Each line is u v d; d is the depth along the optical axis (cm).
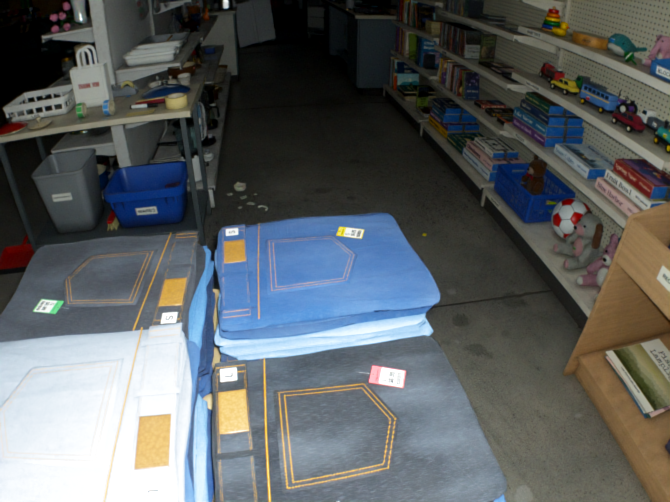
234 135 378.3
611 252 175.4
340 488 47.5
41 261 75.5
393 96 432.0
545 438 145.9
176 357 52.6
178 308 66.0
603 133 206.1
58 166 227.6
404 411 56.1
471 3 274.3
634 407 139.8
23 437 41.7
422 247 242.7
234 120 410.7
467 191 296.6
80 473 39.4
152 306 66.3
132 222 226.0
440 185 303.0
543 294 210.5
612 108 172.8
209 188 269.4
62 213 216.4
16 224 263.4
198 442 57.3
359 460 50.4
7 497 36.0
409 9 380.9
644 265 122.1
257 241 80.7
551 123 211.8
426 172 319.3
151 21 308.8
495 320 196.3
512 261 232.6
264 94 481.3
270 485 47.7
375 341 71.0
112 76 219.1
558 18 200.6
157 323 63.2
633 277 127.5
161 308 65.9
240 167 324.8
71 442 42.0
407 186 300.9
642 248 122.5
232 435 52.9
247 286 70.3
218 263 75.9
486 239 249.5
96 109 199.4
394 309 67.4
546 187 256.1
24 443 41.1
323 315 66.2
